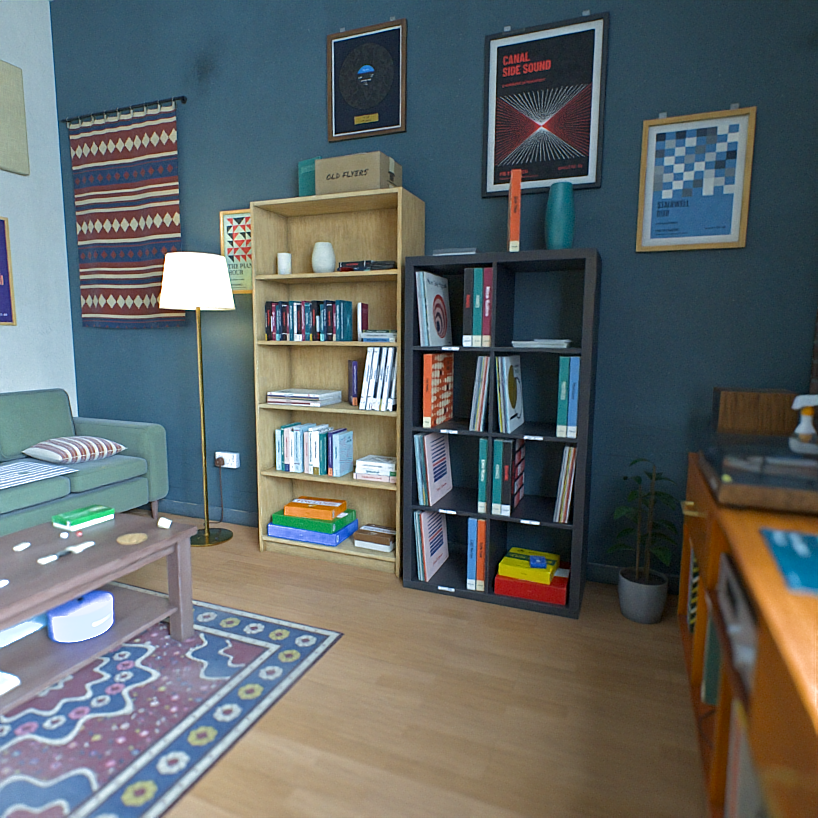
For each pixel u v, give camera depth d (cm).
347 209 278.0
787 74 212.9
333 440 276.5
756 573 94.6
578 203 246.0
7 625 149.1
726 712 116.1
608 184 240.6
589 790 141.0
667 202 231.9
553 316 255.5
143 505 364.7
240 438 330.5
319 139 288.9
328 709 170.9
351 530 295.7
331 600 241.5
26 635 185.5
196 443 343.6
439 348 235.2
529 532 271.6
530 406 264.3
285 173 298.6
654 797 139.0
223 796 138.3
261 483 289.9
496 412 236.6
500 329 234.9
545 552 269.8
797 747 64.5
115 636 185.3
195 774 144.5
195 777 143.5
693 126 225.4
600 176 239.2
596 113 238.0
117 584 254.3
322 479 275.1
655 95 230.1
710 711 148.3
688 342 236.2
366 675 188.2
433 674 189.0
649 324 241.0
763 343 226.1
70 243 363.6
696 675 159.6
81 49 341.1
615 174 239.1
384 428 291.4
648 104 231.4
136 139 329.0
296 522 286.3
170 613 203.3
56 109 354.3
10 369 336.9
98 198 344.5
